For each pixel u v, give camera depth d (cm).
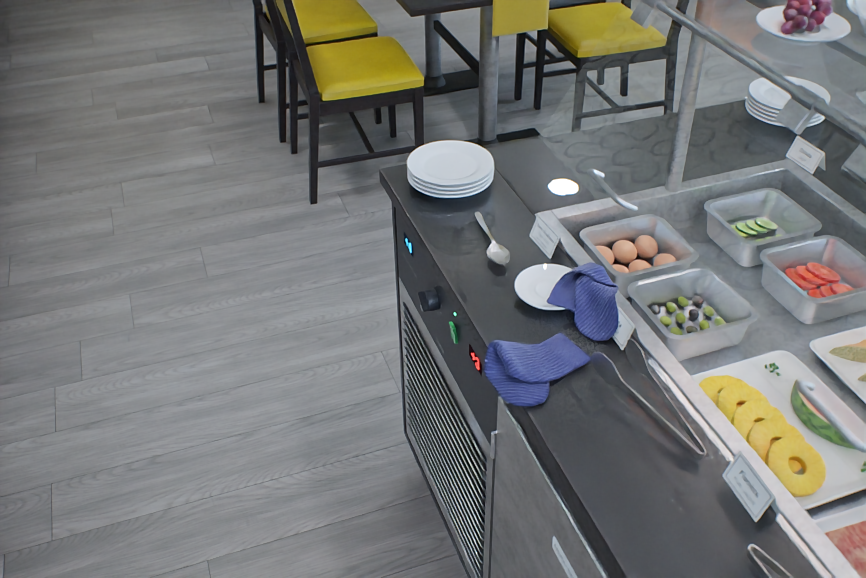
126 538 215.1
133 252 310.5
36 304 288.0
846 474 124.8
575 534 120.7
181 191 342.6
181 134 379.6
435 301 164.9
